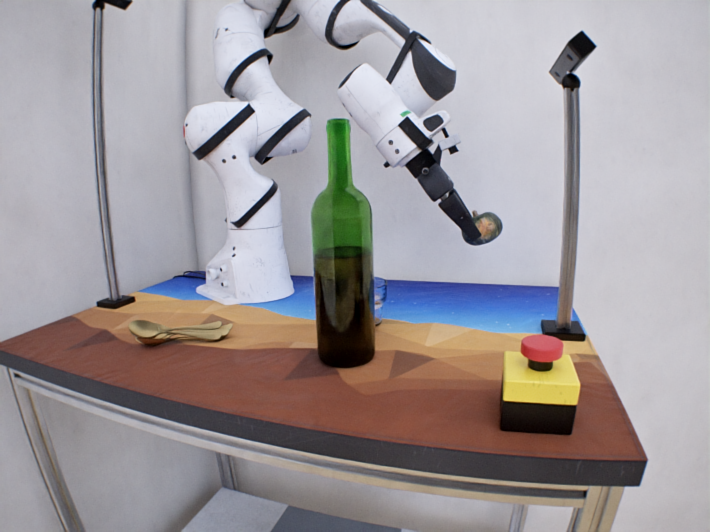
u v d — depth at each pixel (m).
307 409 0.434
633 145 0.786
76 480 0.809
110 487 0.901
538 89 0.831
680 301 0.810
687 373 0.829
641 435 0.894
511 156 0.881
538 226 0.893
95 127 0.748
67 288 0.813
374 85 0.678
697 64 0.696
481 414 0.409
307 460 0.428
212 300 0.847
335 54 0.962
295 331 0.663
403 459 0.374
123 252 0.961
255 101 0.794
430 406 0.431
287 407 0.438
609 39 0.753
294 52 0.994
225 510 1.136
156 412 0.464
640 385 0.876
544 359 0.365
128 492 0.956
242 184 0.785
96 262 0.886
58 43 0.721
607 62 0.766
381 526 0.954
